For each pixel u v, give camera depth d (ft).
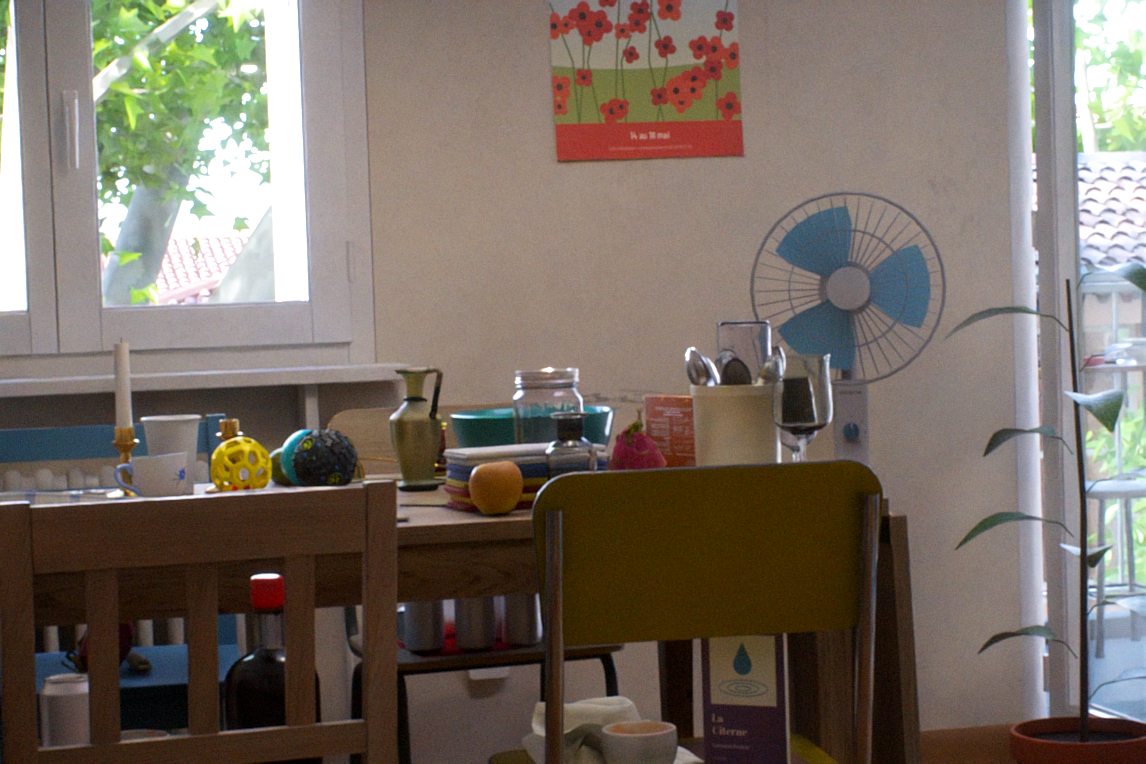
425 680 15.572
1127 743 13.332
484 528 9.754
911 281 15.025
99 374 14.976
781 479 8.642
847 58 16.180
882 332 14.910
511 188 15.612
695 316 15.963
